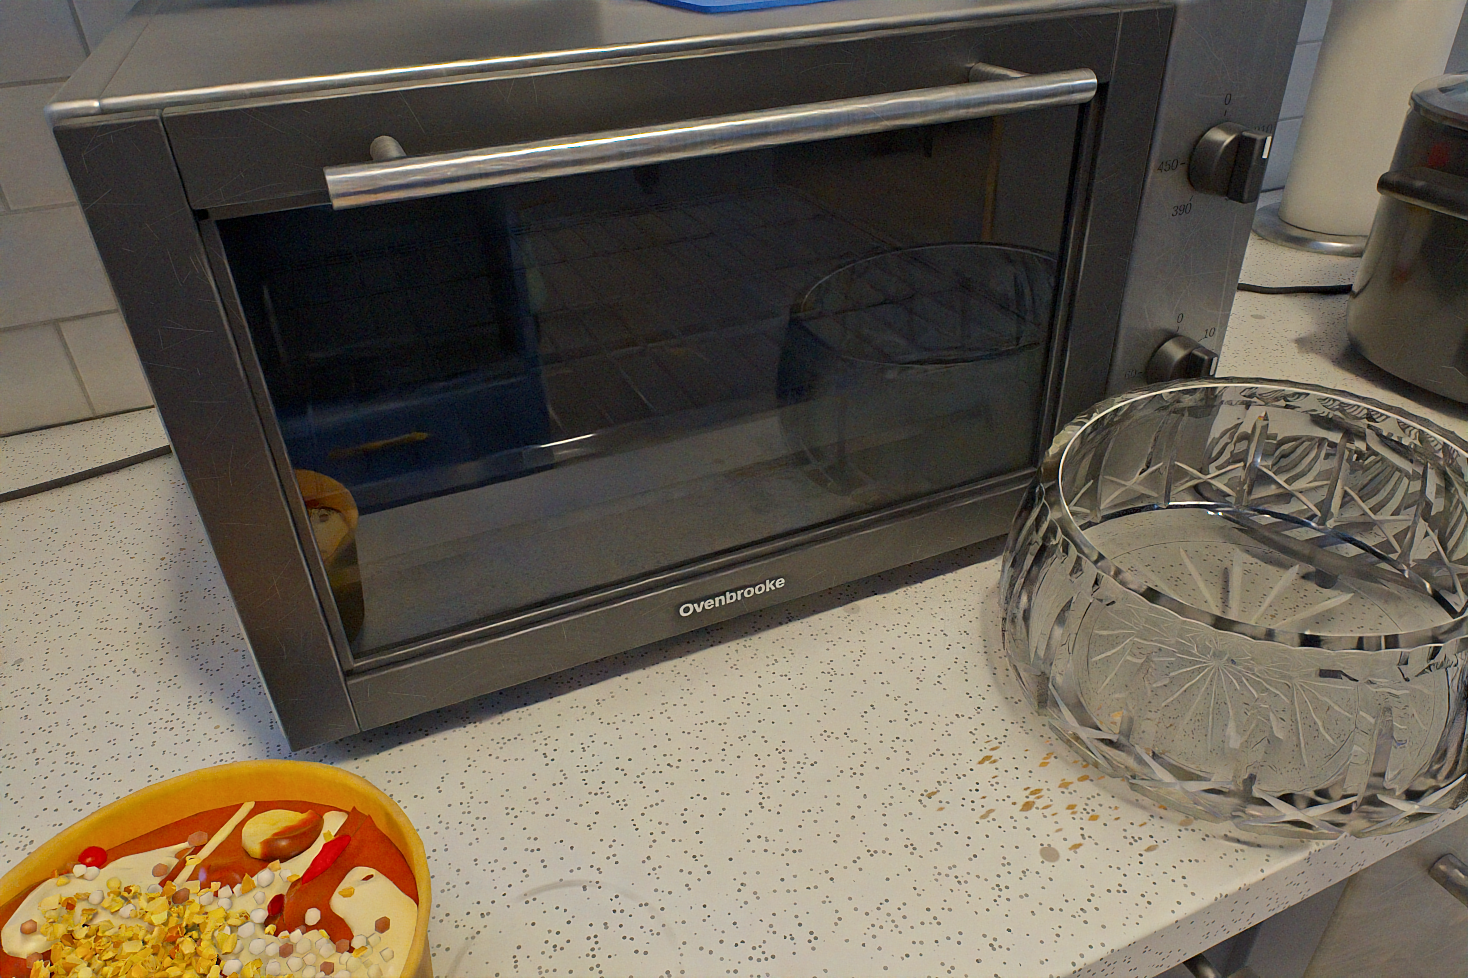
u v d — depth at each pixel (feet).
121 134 0.917
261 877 1.040
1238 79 1.426
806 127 1.031
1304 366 2.354
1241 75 1.425
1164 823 1.264
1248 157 1.410
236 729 1.466
